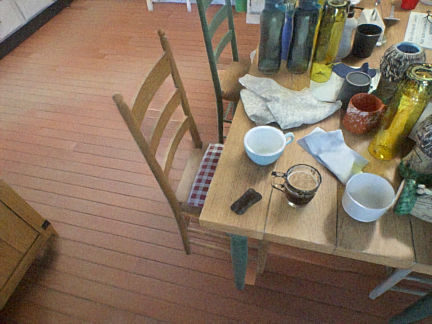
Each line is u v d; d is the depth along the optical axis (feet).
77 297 4.518
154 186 5.720
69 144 6.616
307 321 4.083
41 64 8.831
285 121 2.817
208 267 4.656
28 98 7.813
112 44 9.269
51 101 7.658
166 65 3.192
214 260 4.719
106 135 6.712
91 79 8.153
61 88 7.989
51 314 4.389
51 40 9.724
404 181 2.126
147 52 8.832
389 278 3.596
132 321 4.249
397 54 2.555
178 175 5.845
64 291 4.586
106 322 4.265
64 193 5.774
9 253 4.212
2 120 7.318
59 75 8.393
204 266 4.670
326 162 2.541
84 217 5.399
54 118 7.221
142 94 2.818
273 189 2.478
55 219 5.417
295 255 4.673
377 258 2.103
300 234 2.211
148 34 9.502
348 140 2.754
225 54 8.441
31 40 9.825
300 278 4.448
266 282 4.448
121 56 8.786
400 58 2.547
